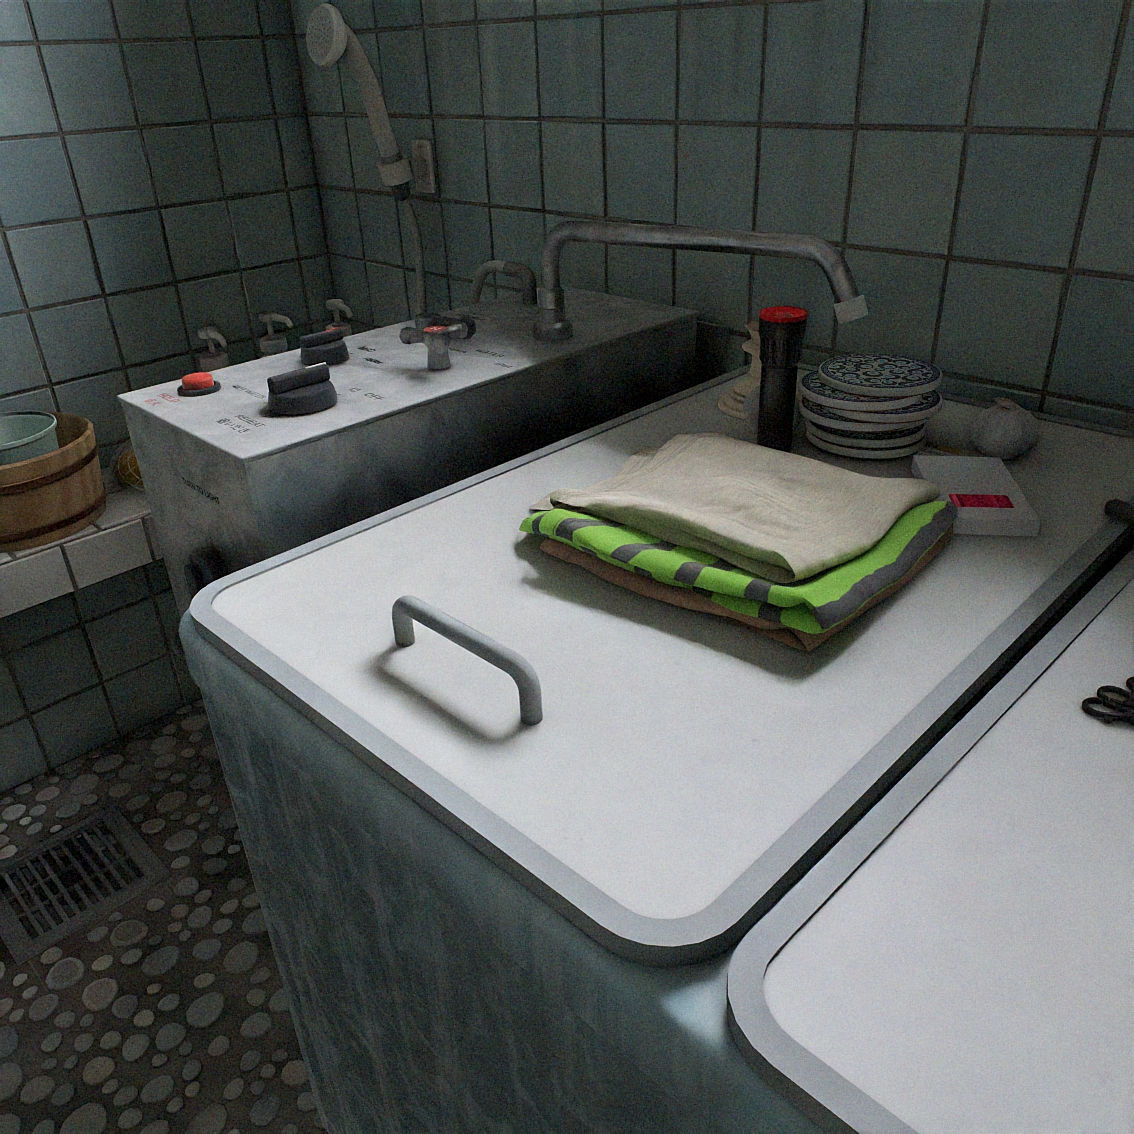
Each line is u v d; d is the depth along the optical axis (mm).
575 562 635
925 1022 335
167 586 1482
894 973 353
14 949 1151
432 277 1427
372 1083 699
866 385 757
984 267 851
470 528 696
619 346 969
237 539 776
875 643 544
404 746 479
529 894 408
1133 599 575
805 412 786
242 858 1273
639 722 489
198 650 600
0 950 1155
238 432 755
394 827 474
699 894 389
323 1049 769
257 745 597
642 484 695
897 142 865
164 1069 1009
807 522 627
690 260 1078
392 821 473
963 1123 303
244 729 604
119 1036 1043
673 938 368
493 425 879
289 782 579
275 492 737
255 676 554
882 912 377
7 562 1193
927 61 822
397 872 505
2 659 1338
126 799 1384
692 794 441
